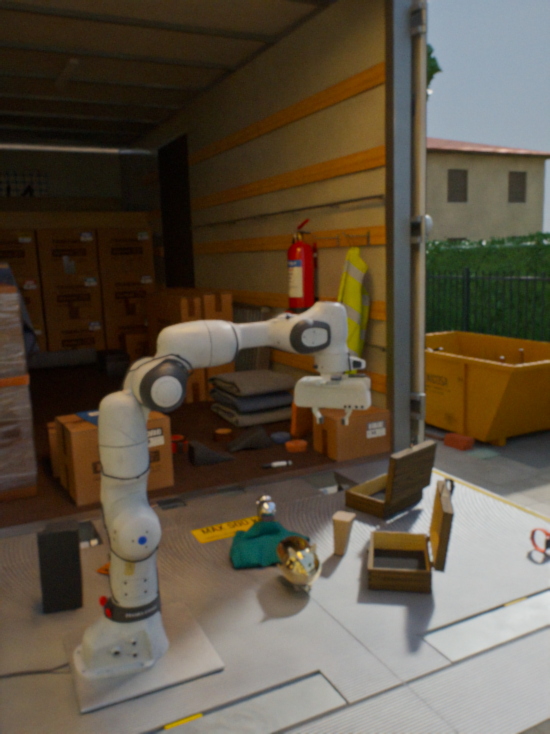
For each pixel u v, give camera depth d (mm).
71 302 6015
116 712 1358
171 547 2128
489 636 1581
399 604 1736
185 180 5424
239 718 1329
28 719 1346
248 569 1960
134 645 1478
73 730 1310
